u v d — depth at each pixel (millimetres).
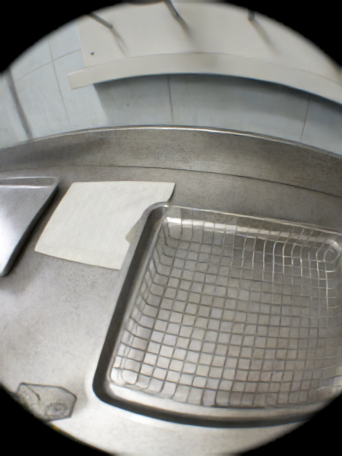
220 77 281
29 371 203
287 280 272
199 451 136
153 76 303
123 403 182
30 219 354
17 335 239
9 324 250
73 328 255
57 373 209
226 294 270
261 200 375
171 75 297
